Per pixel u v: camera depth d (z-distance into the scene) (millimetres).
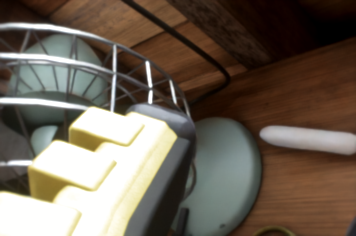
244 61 449
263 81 434
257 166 383
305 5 558
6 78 571
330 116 360
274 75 426
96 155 53
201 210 392
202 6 365
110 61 747
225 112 456
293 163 368
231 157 394
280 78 419
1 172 267
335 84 369
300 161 364
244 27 395
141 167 54
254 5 426
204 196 392
